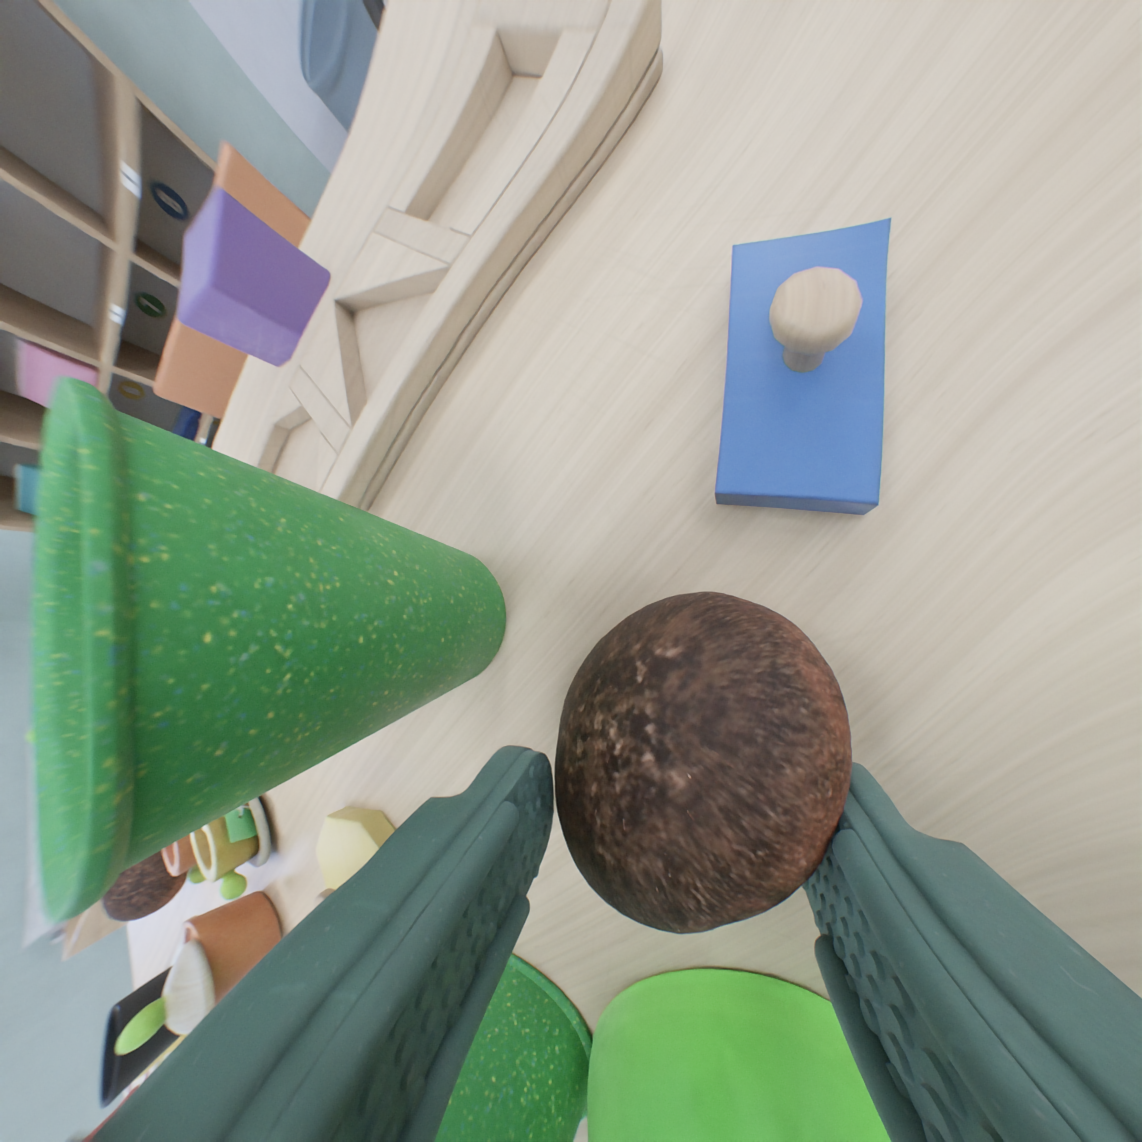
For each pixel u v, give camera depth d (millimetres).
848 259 73
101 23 795
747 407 85
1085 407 64
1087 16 67
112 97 718
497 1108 89
